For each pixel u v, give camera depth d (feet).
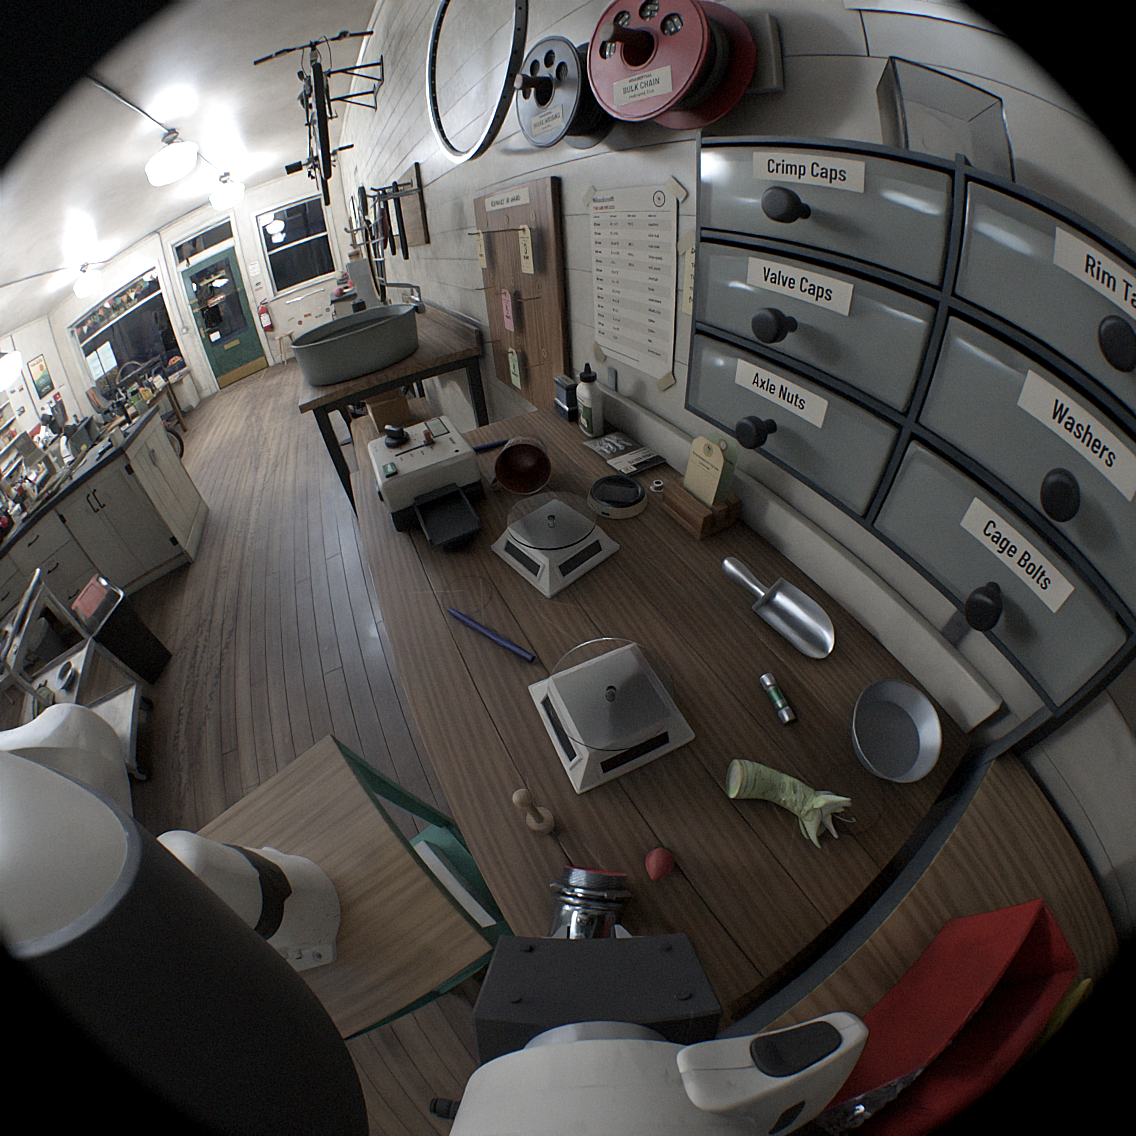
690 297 1.537
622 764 1.067
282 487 7.851
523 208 2.173
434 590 1.606
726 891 0.809
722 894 0.805
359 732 4.099
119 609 3.666
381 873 1.296
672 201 1.310
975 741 0.960
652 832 0.954
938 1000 0.235
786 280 0.671
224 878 0.721
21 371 5.359
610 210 1.636
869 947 0.518
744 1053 0.172
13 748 0.252
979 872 0.535
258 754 3.800
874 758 0.970
